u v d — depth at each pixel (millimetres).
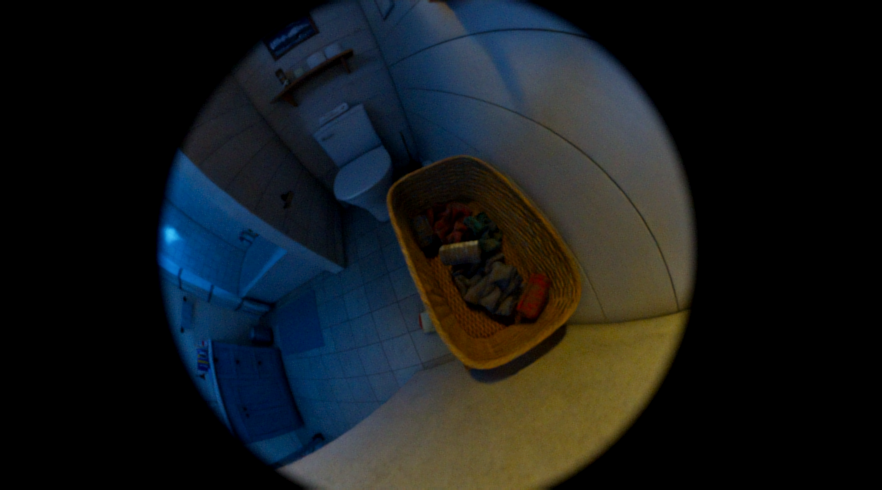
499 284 381
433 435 148
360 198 800
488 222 463
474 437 115
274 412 366
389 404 338
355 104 756
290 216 696
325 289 1084
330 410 632
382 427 197
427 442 129
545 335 201
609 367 77
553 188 253
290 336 966
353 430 177
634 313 96
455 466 61
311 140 824
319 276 1153
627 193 89
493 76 182
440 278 472
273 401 447
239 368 359
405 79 535
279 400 508
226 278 758
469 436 121
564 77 70
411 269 314
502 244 469
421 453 100
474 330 387
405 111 933
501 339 306
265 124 456
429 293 334
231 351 375
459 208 474
